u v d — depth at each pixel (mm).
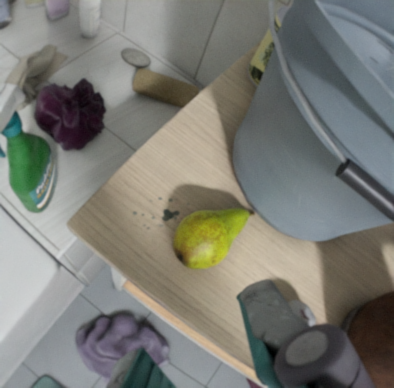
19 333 564
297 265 350
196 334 861
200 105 406
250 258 338
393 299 271
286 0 461
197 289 309
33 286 484
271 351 61
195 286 309
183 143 375
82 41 702
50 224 513
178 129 381
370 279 371
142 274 300
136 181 338
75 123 544
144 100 675
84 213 308
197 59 688
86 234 300
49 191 498
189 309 298
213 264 286
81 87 558
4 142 545
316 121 169
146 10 653
